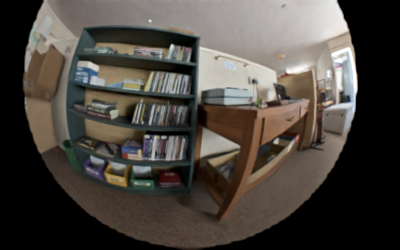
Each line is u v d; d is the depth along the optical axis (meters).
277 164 0.449
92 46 0.565
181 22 2.176
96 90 0.583
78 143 0.311
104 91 0.608
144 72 0.733
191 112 0.617
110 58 0.503
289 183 0.220
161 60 0.560
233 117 0.393
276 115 0.313
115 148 0.496
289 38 1.865
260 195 0.278
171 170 0.660
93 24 1.693
